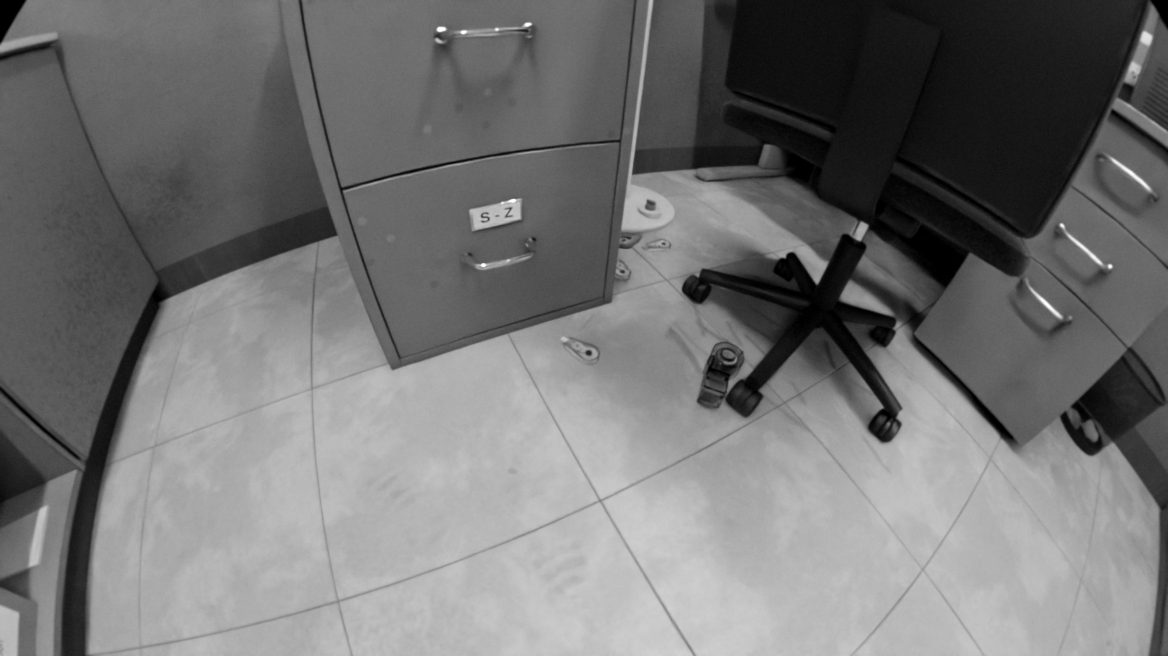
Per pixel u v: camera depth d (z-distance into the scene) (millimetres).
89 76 324
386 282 558
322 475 528
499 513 523
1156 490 434
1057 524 469
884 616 415
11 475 237
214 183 704
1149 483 464
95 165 441
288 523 466
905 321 902
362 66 340
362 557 454
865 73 275
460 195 524
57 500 293
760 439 631
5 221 201
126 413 527
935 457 606
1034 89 163
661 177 1375
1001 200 242
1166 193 192
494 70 418
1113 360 360
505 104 459
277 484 504
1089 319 400
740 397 641
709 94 1244
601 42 446
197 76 514
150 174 575
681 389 697
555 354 736
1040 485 541
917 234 1214
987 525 496
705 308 858
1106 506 469
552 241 661
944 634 377
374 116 389
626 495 555
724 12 1010
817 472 588
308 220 926
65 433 326
